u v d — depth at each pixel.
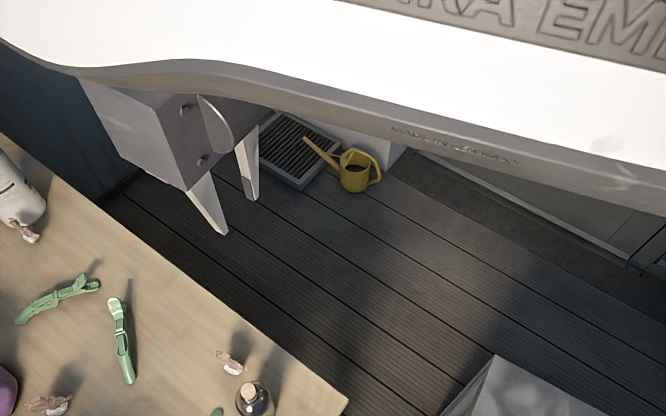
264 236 1.716
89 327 0.617
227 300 1.567
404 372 1.434
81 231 0.705
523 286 1.609
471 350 1.477
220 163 1.919
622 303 1.576
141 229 1.727
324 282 1.609
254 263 1.650
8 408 0.542
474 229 1.744
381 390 1.402
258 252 1.676
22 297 0.641
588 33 0.064
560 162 0.083
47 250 0.685
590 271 1.646
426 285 1.607
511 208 1.802
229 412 0.558
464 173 1.864
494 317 1.542
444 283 1.612
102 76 0.115
